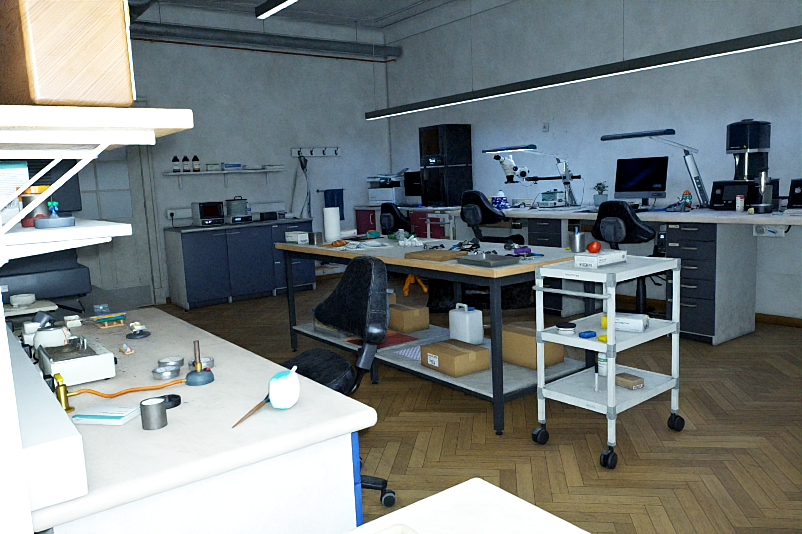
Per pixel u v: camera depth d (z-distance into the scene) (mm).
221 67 7651
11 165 1357
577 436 3201
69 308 2864
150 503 1145
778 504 2479
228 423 1356
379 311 2506
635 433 3204
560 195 6072
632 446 3056
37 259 3093
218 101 7663
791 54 4897
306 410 1411
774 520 2370
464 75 7792
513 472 2849
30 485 1011
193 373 1641
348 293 2711
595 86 6326
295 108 8264
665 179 5622
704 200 5304
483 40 7469
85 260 6950
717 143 5430
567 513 2487
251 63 7867
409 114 8744
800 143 4920
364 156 8945
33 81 636
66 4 649
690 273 4734
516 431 3299
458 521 966
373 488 2577
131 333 2213
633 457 2940
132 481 1113
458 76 7879
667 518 2418
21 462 610
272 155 8130
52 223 1079
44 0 636
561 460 2945
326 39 8446
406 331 4636
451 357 3560
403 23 8451
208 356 1902
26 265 3068
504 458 2993
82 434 1333
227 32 7279
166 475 1141
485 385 3402
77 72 660
